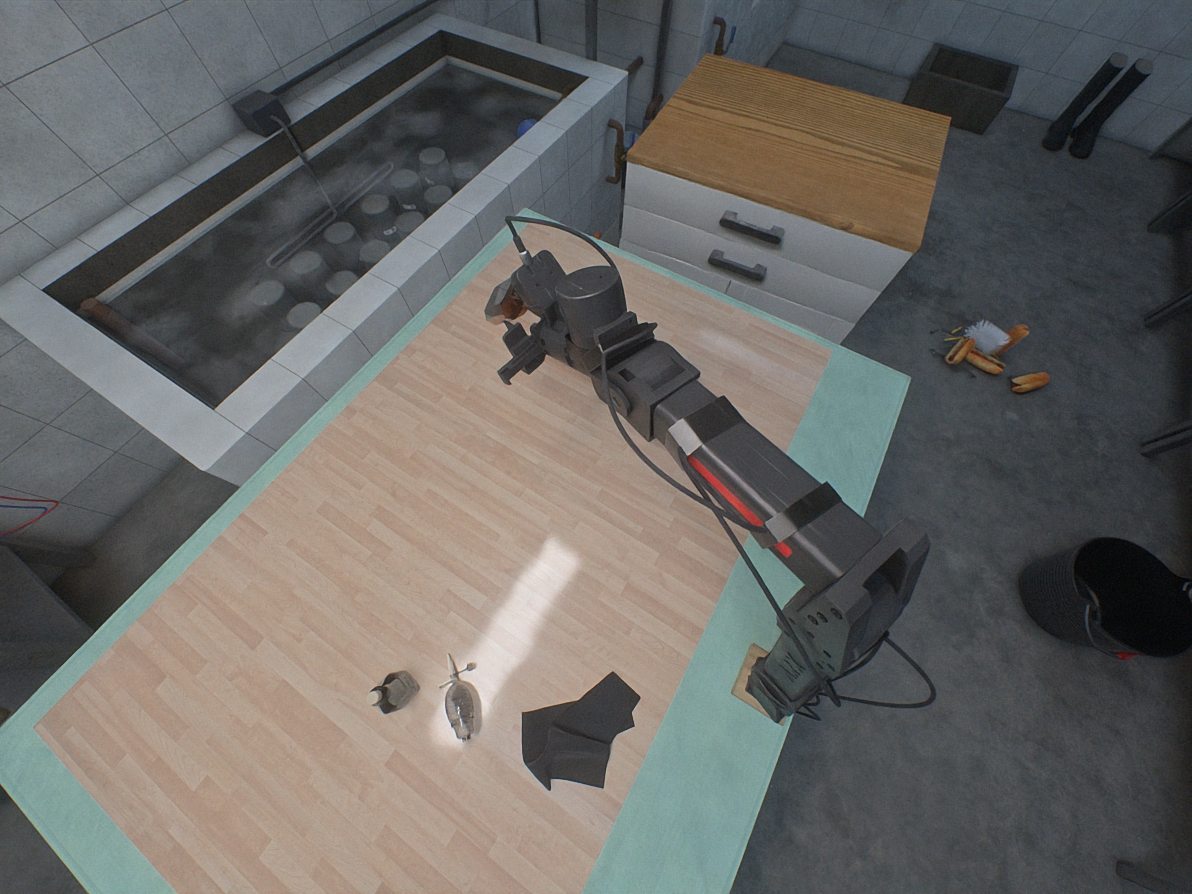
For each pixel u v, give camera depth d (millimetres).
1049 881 1098
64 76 952
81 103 992
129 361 921
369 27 1448
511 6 1898
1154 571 1256
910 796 1177
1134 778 1193
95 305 1068
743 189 1076
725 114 1220
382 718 616
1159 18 2122
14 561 1172
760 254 1198
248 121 1246
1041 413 1706
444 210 1133
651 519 745
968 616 1378
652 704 626
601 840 559
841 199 1063
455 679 626
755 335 919
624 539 730
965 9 2437
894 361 1809
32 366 1129
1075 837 1137
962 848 1128
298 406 929
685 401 364
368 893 535
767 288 1278
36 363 1133
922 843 1133
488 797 578
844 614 260
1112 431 1673
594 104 1354
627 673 643
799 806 1167
